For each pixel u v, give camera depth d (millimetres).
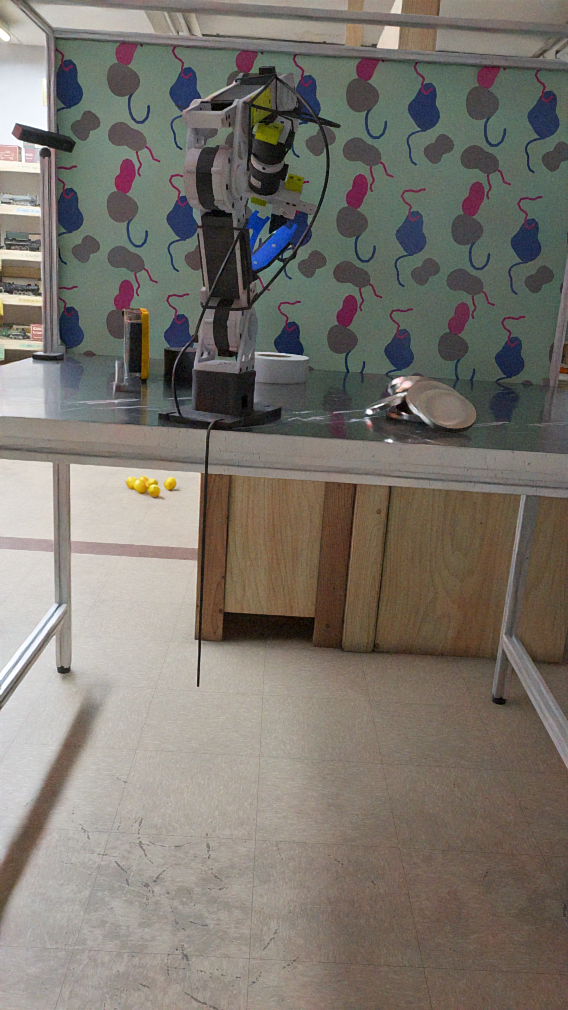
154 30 5199
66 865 1577
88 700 2179
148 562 3233
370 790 1873
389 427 1318
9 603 2760
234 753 1982
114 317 2080
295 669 2429
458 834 1742
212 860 1616
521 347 2073
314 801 1820
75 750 1951
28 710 2111
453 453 1198
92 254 2038
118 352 2104
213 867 1597
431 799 1855
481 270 2024
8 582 2939
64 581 2233
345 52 1880
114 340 2096
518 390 1940
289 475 1224
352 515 2465
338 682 2368
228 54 1906
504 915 1524
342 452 1202
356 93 1921
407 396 1360
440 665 2518
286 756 1984
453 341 2074
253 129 1321
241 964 1377
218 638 2576
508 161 1953
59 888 1517
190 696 2235
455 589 2522
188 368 1774
